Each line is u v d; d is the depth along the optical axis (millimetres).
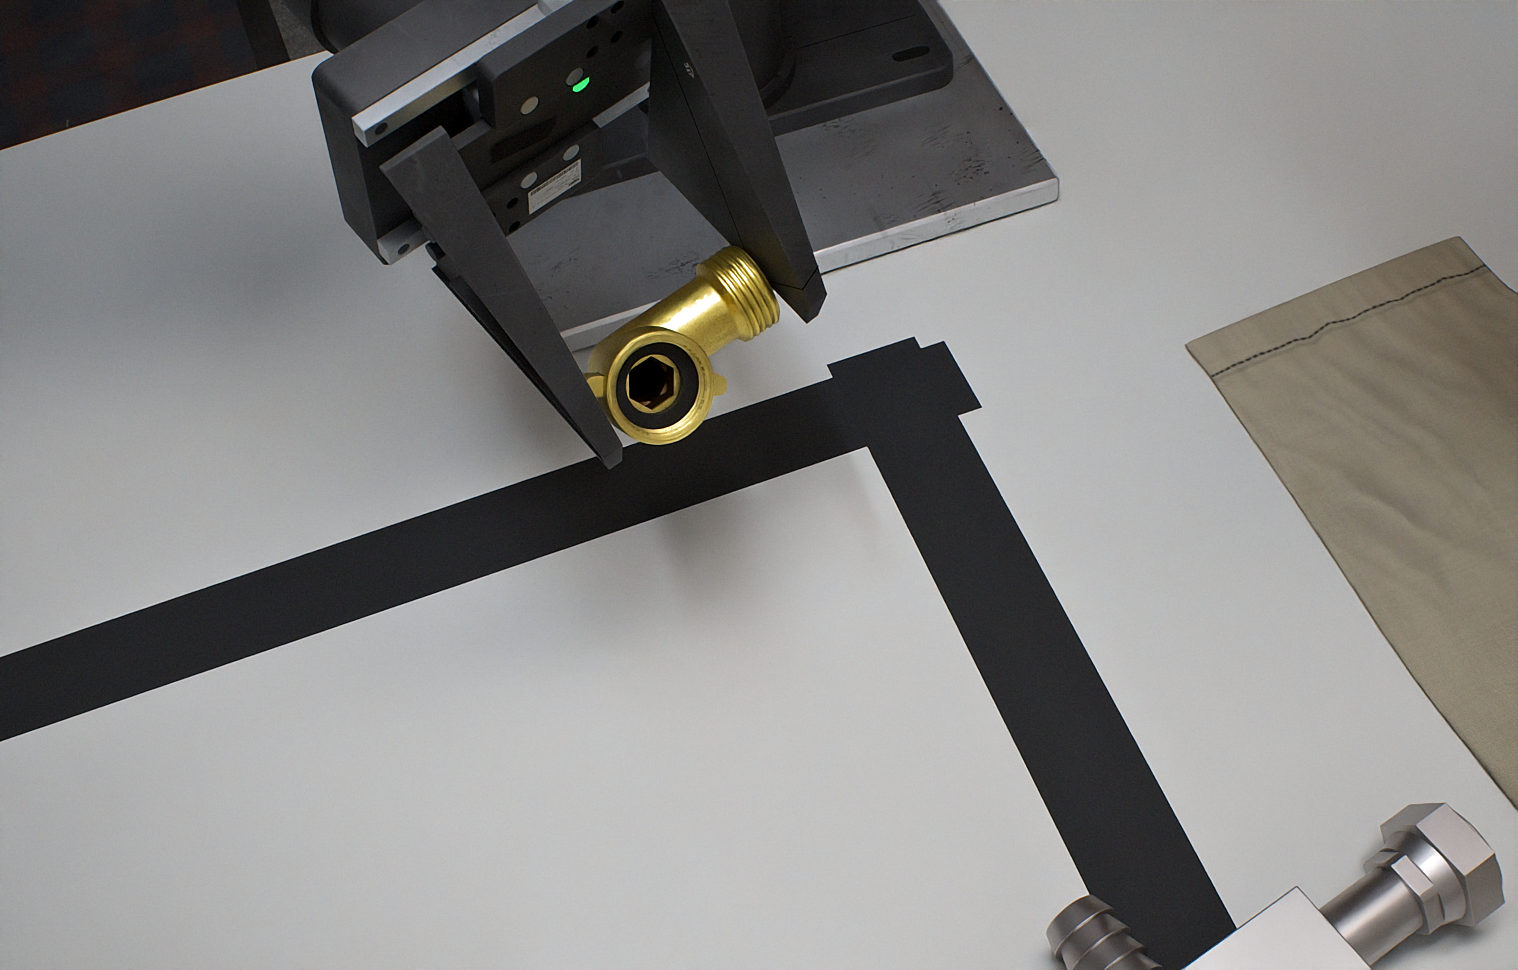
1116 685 531
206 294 670
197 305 666
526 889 507
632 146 666
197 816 531
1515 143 657
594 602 566
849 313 633
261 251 681
